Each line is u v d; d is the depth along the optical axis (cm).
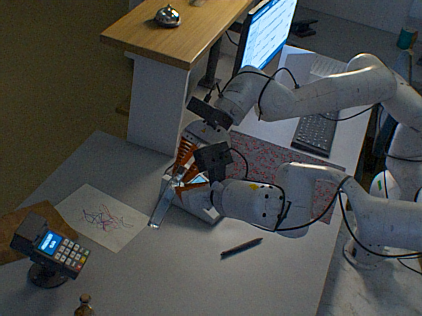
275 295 153.3
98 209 167.9
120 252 156.4
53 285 143.4
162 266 154.9
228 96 135.3
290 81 237.3
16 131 311.4
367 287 174.3
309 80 251.9
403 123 148.1
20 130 312.6
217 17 199.9
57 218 162.0
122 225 164.4
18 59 370.2
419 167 153.6
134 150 192.8
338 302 167.8
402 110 146.0
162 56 173.0
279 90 135.3
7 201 269.0
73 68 372.4
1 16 412.8
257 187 106.6
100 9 448.3
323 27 300.6
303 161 203.3
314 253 168.1
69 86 354.9
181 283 151.3
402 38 291.5
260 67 220.0
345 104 140.2
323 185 194.2
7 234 154.3
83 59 383.5
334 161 206.5
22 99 335.9
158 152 194.0
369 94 140.1
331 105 141.0
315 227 177.1
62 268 138.8
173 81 178.5
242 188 109.2
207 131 135.5
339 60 272.6
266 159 200.6
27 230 137.4
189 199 118.3
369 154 349.1
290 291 155.2
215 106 135.9
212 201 117.6
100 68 377.9
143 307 143.4
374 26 312.5
